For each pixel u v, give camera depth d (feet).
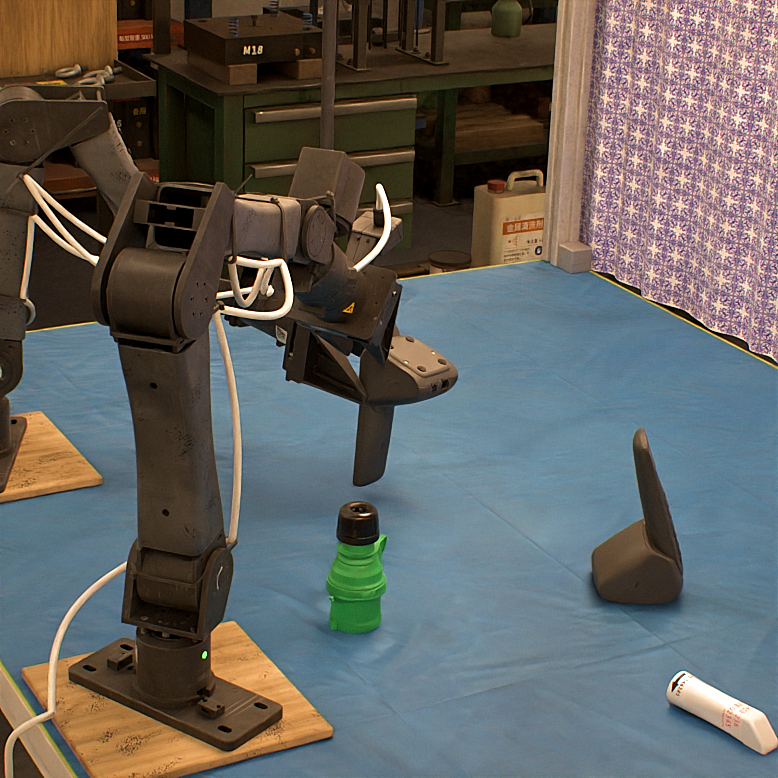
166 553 5.101
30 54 14.131
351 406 7.420
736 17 7.938
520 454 7.035
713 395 7.663
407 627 5.767
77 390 7.479
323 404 7.429
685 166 8.436
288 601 5.897
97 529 6.325
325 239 5.540
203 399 4.887
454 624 5.795
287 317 6.022
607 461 7.002
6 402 6.698
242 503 6.554
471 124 21.175
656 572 5.889
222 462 6.874
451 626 5.783
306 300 5.785
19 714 5.347
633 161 8.771
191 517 4.991
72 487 6.600
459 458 6.981
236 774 4.989
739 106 8.004
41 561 6.094
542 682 5.488
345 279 5.780
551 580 6.091
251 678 5.390
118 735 5.087
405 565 6.155
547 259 9.257
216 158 14.171
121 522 6.381
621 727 5.273
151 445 4.948
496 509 6.579
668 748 5.180
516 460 6.982
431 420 7.314
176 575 5.077
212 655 5.504
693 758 5.137
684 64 8.308
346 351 6.277
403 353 6.367
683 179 8.462
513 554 6.257
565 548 6.312
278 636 5.688
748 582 6.125
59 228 6.288
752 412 7.505
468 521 6.481
